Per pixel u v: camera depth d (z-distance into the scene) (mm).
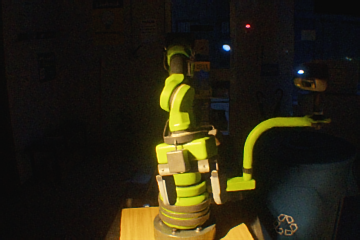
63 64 4603
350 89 3982
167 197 621
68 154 4440
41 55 3912
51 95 4235
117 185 3673
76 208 3150
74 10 4441
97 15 4440
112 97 4701
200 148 574
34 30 3699
